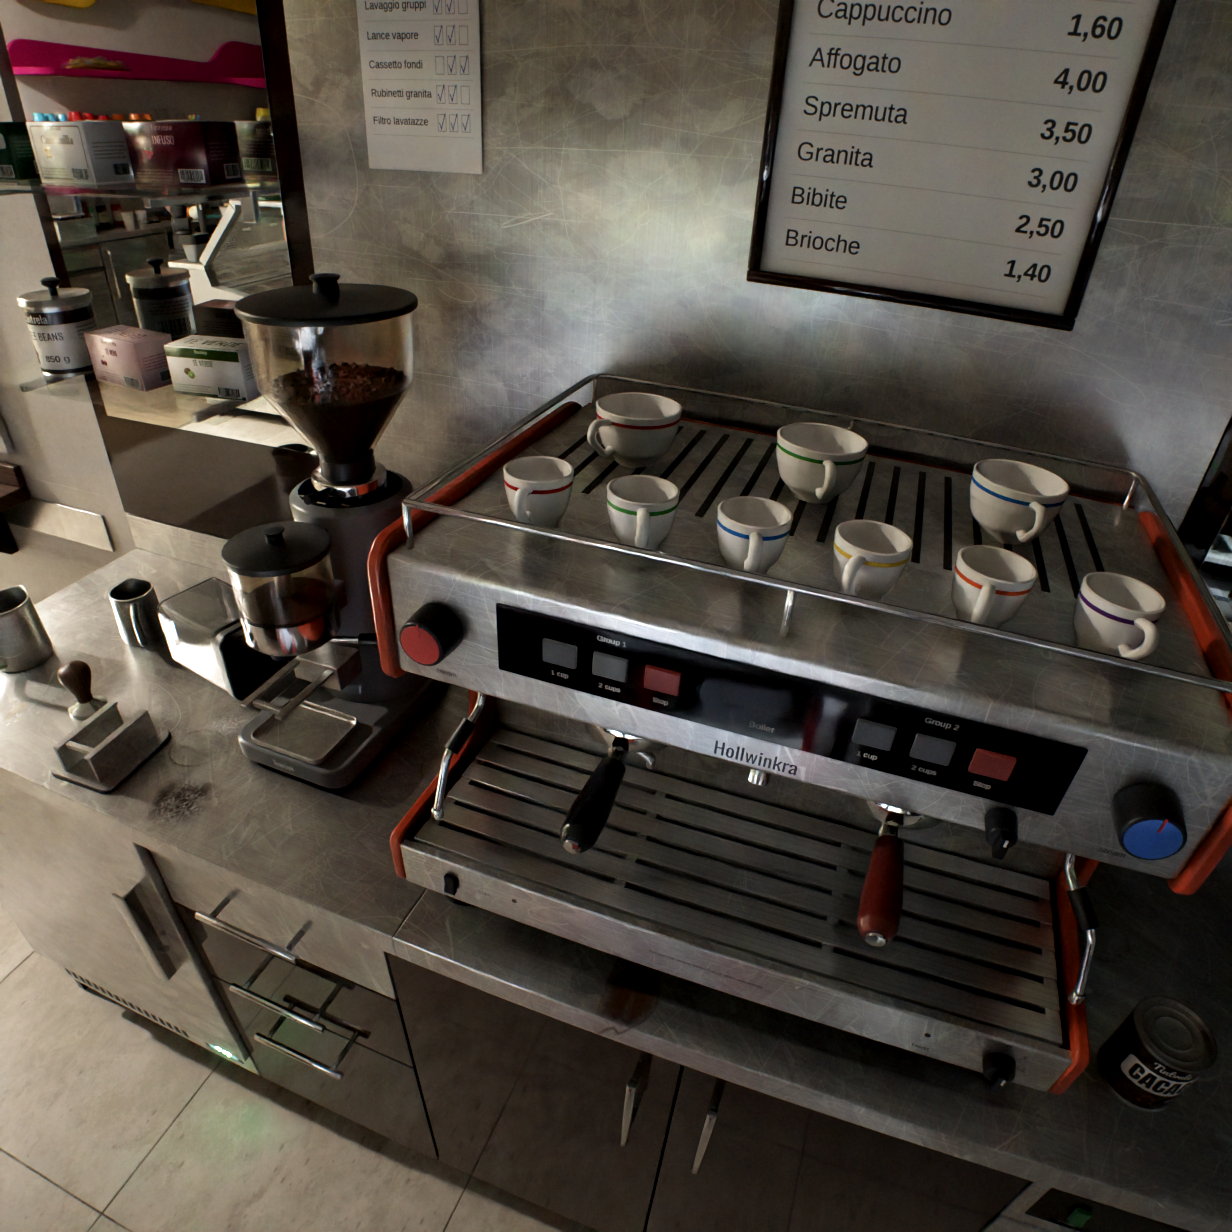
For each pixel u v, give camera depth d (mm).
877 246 838
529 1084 1022
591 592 640
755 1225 1040
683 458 894
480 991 921
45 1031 1577
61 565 1742
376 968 988
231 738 1126
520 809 888
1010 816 583
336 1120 1489
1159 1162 697
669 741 674
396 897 920
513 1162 1215
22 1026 1580
